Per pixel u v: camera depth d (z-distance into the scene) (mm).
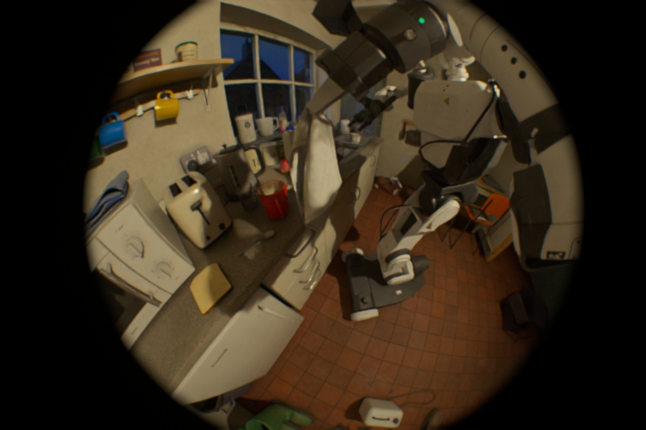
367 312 770
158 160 304
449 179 333
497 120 141
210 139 503
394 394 397
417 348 644
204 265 299
